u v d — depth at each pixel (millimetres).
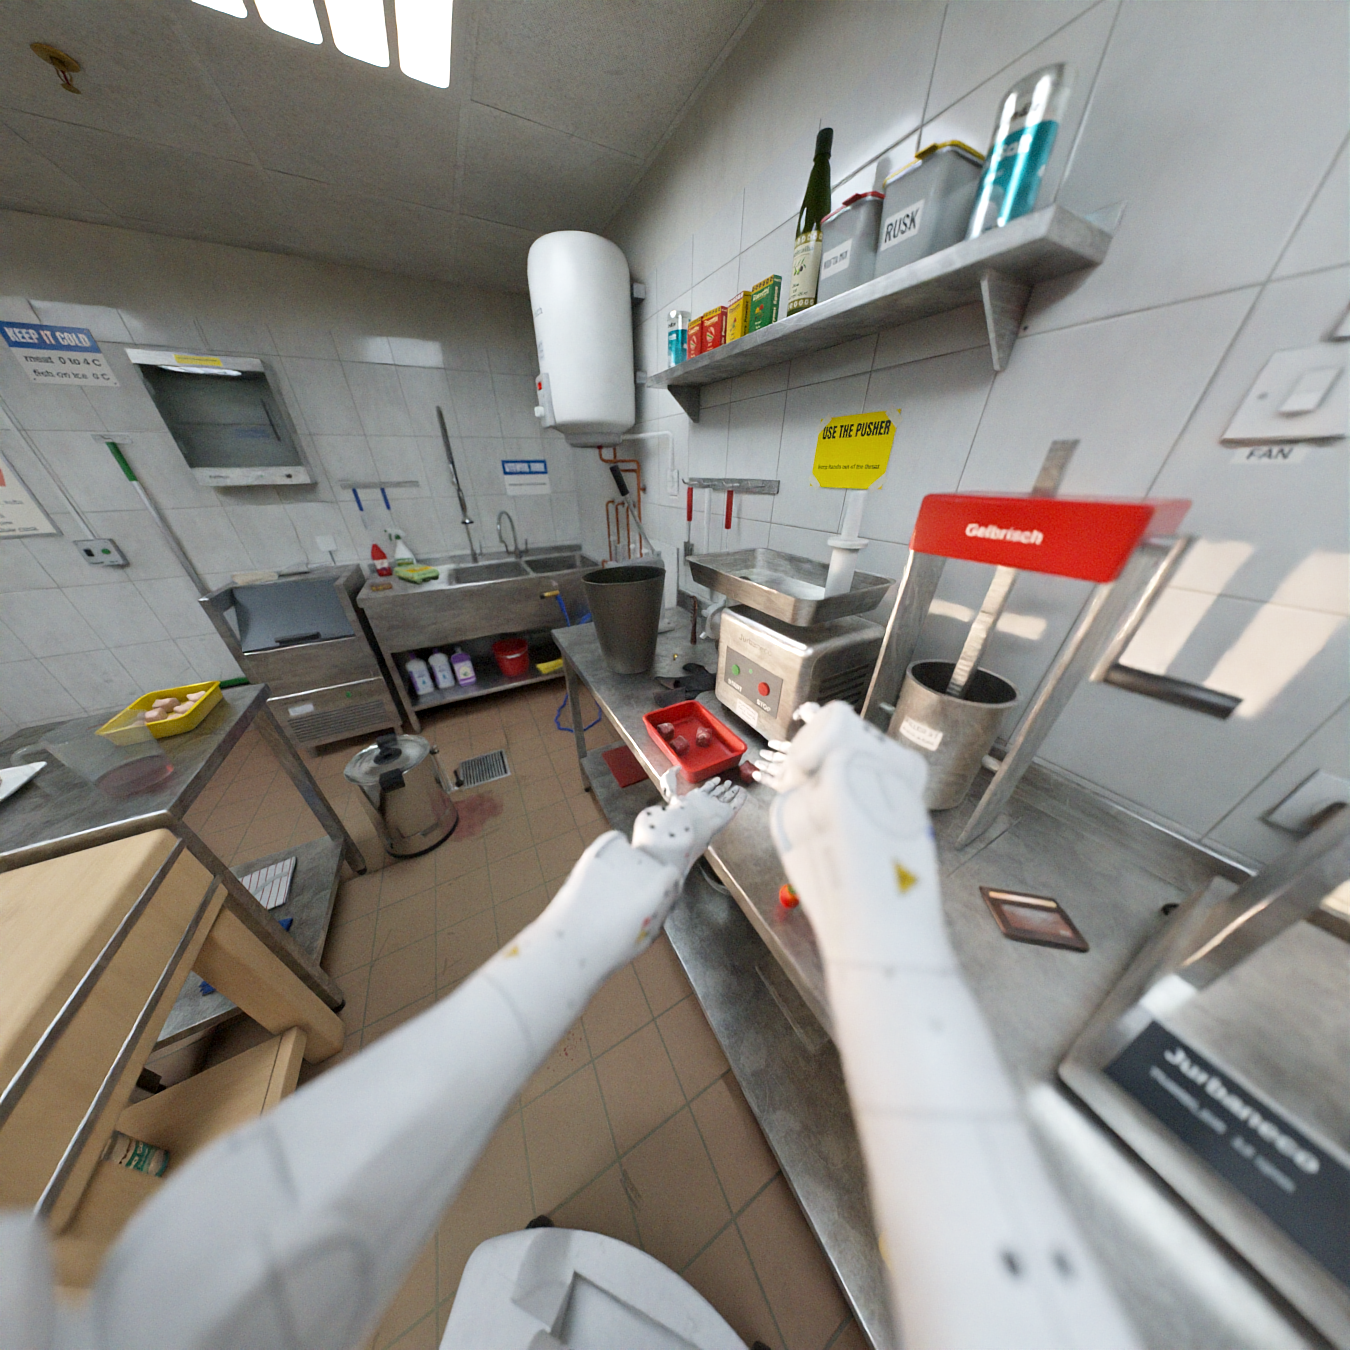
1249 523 470
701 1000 1009
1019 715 726
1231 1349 282
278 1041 957
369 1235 181
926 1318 155
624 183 1356
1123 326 517
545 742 2334
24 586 1824
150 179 1305
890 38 662
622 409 1544
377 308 1969
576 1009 304
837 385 884
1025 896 571
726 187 1029
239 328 1793
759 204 949
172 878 720
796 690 741
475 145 1187
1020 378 617
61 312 1571
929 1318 154
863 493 694
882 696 732
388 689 2230
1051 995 469
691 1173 907
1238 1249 317
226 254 1695
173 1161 793
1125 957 504
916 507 798
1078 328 552
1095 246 498
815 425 958
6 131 1112
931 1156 175
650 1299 602
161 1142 815
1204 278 458
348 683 2118
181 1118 845
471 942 1355
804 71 794
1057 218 449
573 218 1544
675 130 1139
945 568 777
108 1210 522
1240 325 446
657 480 1709
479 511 2559
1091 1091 375
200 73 959
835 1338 733
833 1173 760
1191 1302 298
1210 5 418
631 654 1169
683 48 920
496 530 2655
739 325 966
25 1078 466
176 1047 1117
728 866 625
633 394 1588
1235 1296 299
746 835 677
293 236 1634
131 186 1336
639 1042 1114
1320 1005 362
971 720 566
